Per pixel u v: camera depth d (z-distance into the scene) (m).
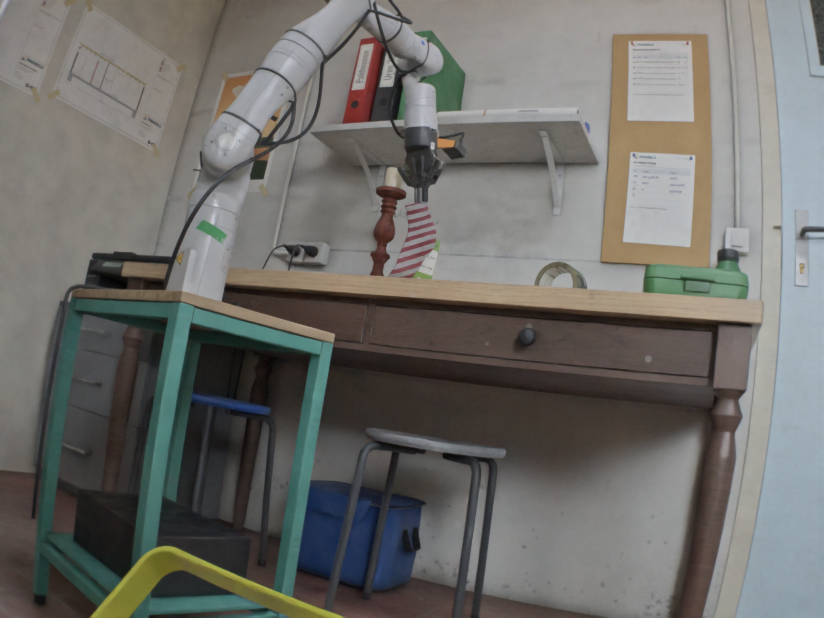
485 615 1.580
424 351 1.334
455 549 1.880
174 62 2.713
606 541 1.695
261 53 2.722
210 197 1.095
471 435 1.945
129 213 2.586
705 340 1.094
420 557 1.920
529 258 1.992
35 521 1.567
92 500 1.025
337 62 2.513
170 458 1.269
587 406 1.814
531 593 1.748
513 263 2.011
